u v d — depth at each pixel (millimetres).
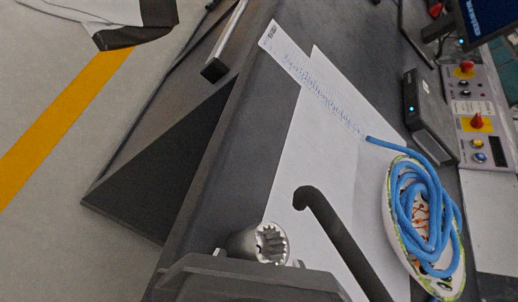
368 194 534
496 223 753
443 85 1064
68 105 1281
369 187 544
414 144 739
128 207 1096
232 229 339
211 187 343
